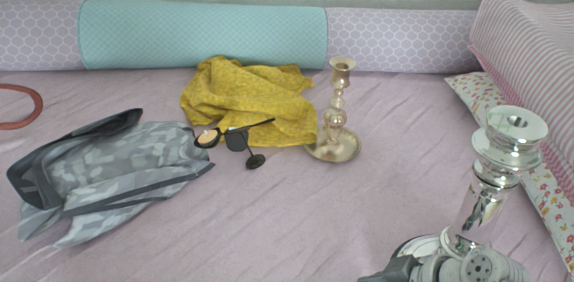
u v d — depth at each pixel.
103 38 1.086
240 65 1.159
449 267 0.556
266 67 1.111
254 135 1.001
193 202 0.857
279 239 0.806
